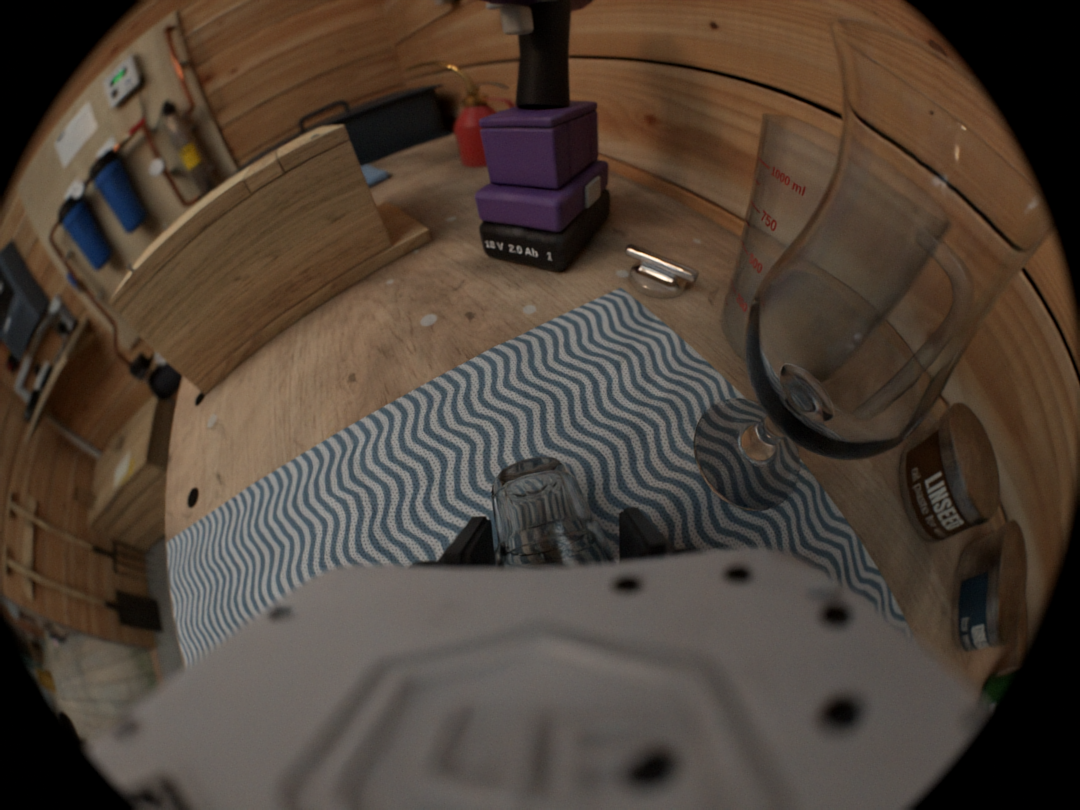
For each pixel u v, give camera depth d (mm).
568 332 221
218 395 242
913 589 92
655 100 251
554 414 188
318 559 156
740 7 95
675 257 259
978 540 73
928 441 110
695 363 197
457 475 176
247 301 228
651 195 328
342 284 284
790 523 137
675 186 316
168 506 183
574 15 222
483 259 282
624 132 320
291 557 157
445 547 156
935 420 142
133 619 635
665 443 172
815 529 132
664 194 335
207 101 430
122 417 890
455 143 545
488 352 218
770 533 137
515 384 201
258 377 244
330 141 184
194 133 476
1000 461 72
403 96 514
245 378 247
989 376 79
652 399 187
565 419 186
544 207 211
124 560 814
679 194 316
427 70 599
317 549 159
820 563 122
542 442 180
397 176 469
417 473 179
